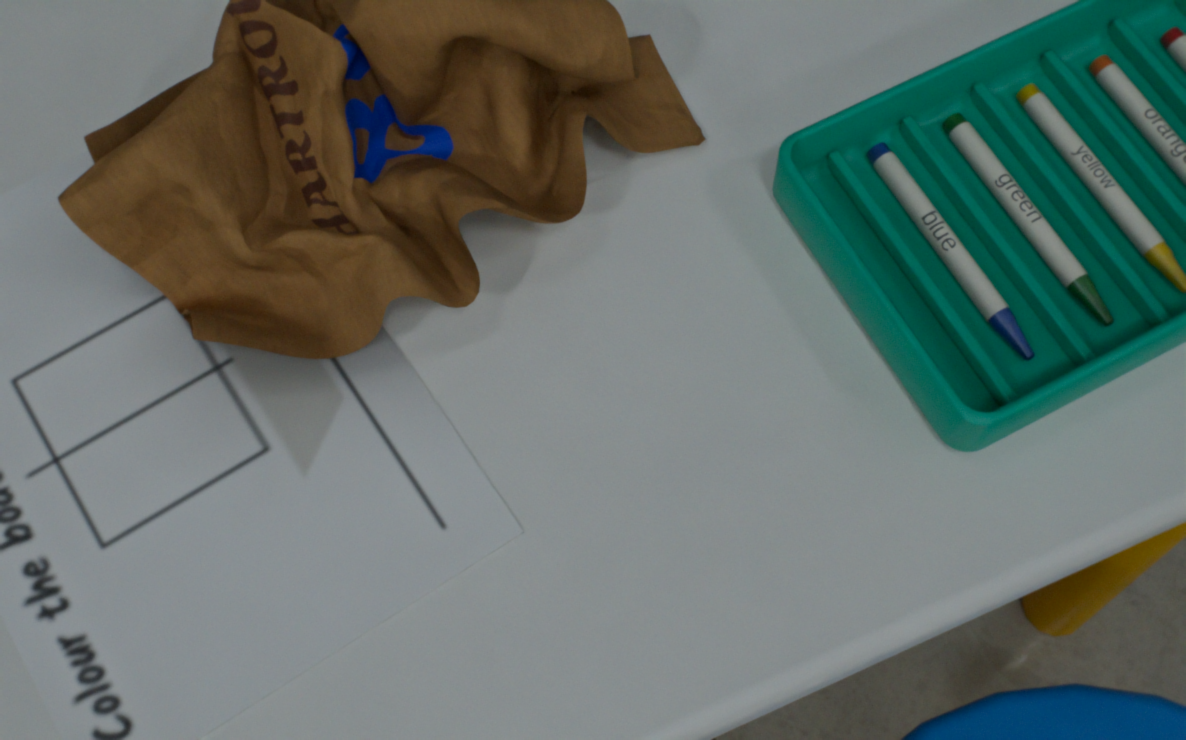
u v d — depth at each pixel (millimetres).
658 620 427
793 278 477
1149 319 459
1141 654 898
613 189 493
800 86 510
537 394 460
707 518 441
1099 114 488
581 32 452
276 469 450
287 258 461
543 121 500
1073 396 444
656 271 479
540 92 497
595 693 418
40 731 417
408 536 439
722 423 454
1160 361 460
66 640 427
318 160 471
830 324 469
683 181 494
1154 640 902
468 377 463
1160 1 514
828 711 887
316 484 447
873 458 448
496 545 437
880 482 444
